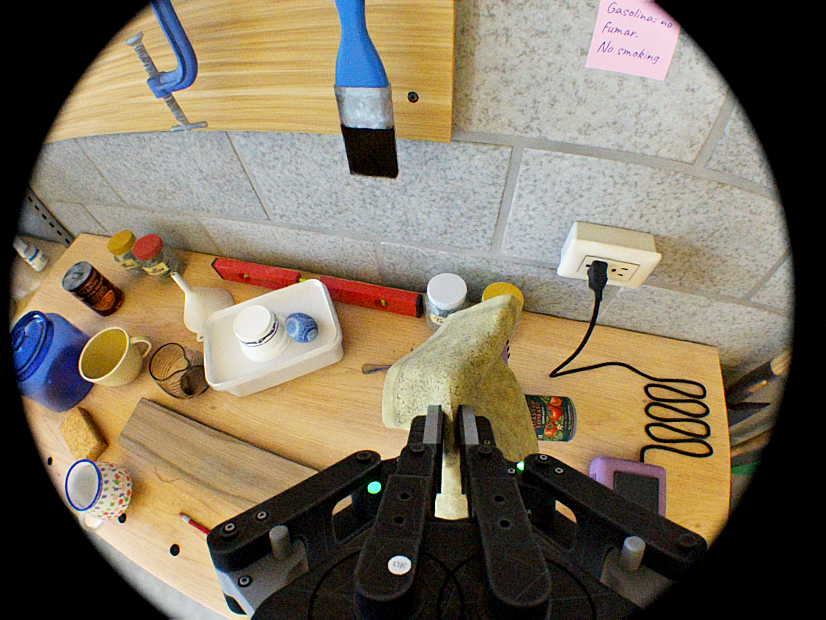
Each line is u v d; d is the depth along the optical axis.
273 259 0.734
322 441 0.533
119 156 0.570
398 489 0.092
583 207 0.422
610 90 0.301
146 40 0.333
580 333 0.602
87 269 0.636
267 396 0.581
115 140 0.535
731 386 0.589
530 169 0.401
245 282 0.715
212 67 0.355
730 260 0.411
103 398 0.596
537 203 0.438
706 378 0.533
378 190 0.493
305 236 0.634
